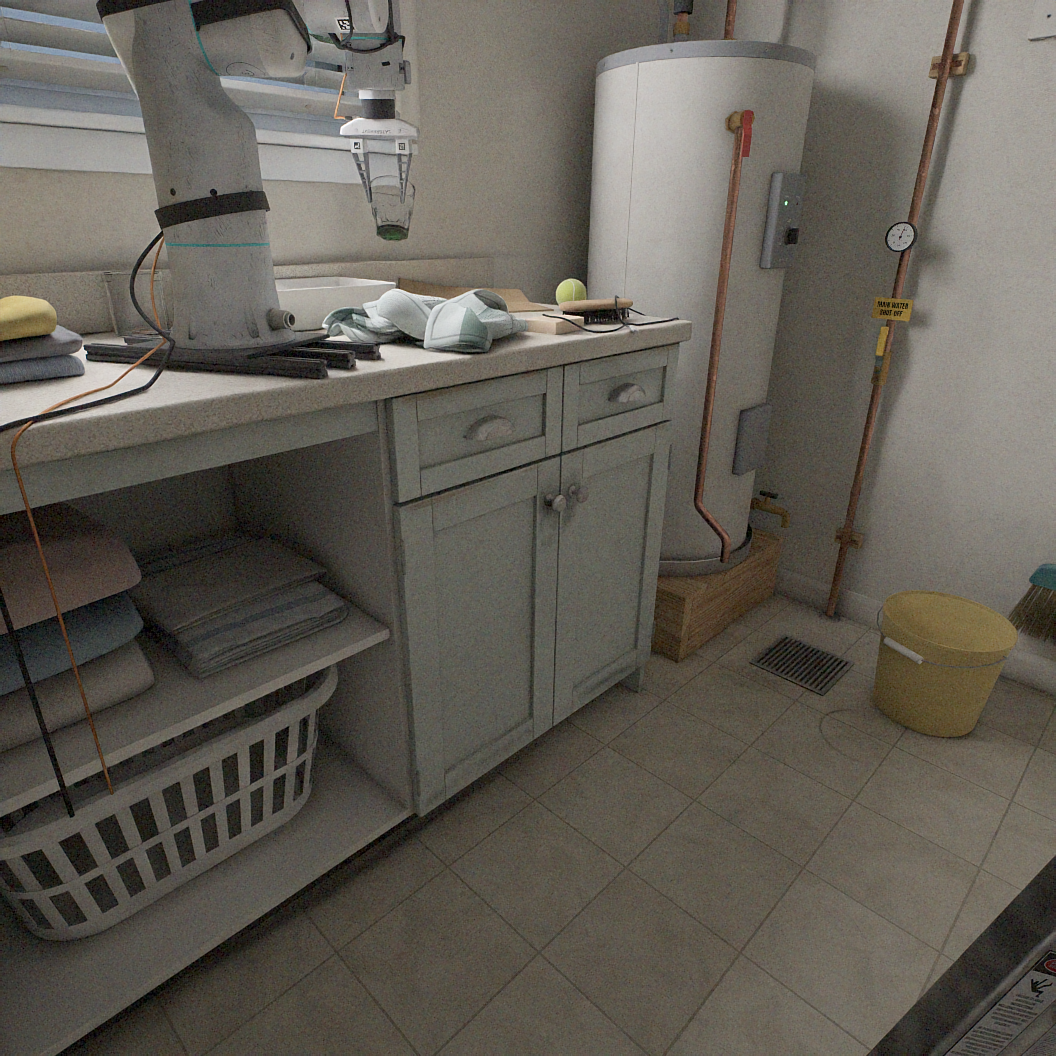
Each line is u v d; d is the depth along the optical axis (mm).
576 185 1869
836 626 2046
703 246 1576
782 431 2079
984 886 1247
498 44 1574
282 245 1359
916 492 1863
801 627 2040
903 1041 460
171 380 831
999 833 1356
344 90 1419
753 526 2236
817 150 1802
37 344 805
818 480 2043
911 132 1649
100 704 891
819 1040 1010
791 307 1959
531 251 1822
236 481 1382
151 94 786
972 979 431
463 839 1331
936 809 1410
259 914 1068
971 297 1656
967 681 1526
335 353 899
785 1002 1058
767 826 1366
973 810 1409
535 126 1715
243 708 1395
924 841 1337
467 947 1134
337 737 1382
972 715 1583
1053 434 1618
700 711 1685
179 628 1008
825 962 1116
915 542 1900
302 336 978
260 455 856
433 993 1066
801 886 1244
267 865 1134
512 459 1147
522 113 1676
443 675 1192
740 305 1643
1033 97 1481
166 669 997
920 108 1624
